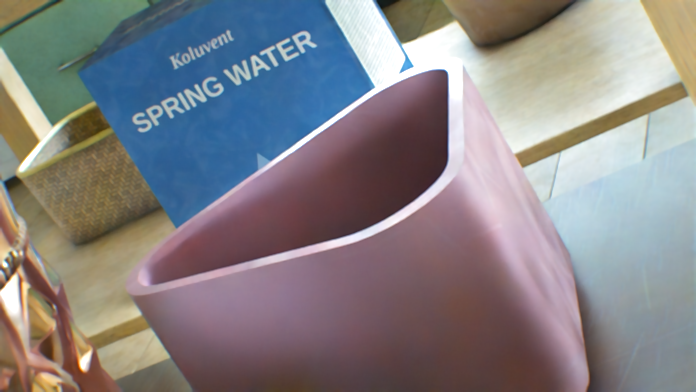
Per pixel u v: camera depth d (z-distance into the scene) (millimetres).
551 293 329
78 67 4369
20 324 237
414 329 306
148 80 2186
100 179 2700
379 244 300
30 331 238
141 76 2186
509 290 308
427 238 300
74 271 2657
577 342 330
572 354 320
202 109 2191
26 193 4503
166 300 335
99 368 255
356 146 378
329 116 2165
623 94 2059
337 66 2134
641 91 2035
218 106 2185
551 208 413
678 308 333
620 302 349
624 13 2336
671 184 387
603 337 340
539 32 2467
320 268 309
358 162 378
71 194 2721
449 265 302
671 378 311
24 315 239
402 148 382
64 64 4373
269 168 370
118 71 2188
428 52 2687
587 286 364
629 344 331
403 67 2286
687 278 342
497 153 349
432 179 385
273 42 2135
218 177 2229
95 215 2734
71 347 249
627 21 2298
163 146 2223
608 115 2034
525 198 355
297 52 2135
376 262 302
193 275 366
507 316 308
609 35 2286
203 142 2211
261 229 371
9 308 236
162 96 2193
